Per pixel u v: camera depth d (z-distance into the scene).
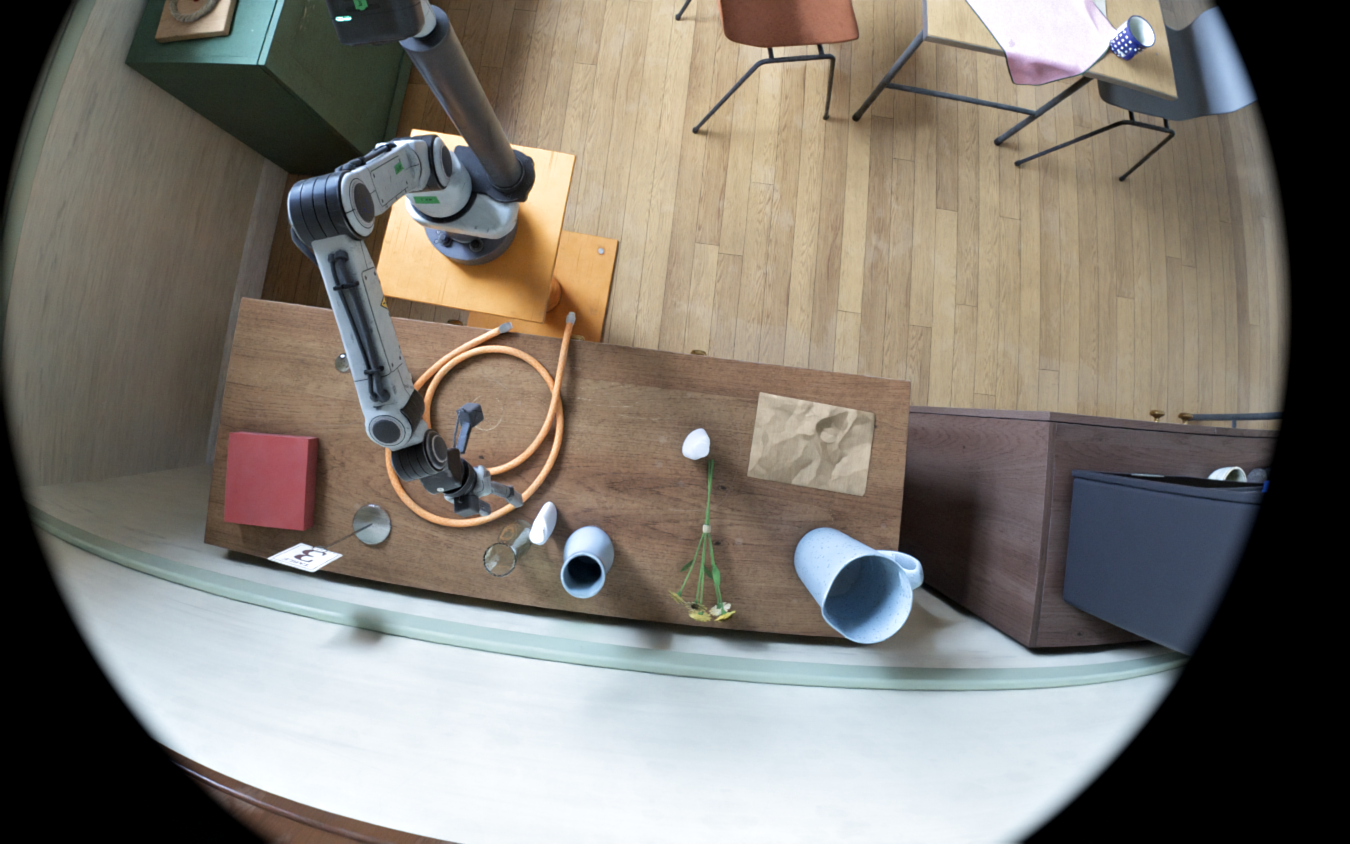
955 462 1.311
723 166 1.966
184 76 1.232
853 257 1.930
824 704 0.770
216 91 1.308
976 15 1.277
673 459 1.006
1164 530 0.751
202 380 1.636
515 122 1.975
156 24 1.177
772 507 0.998
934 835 0.482
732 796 0.552
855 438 1.016
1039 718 0.724
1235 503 0.626
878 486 1.006
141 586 0.774
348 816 0.436
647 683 0.791
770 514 0.996
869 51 2.042
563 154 1.105
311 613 0.820
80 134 1.094
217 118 1.480
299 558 0.749
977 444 1.232
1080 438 1.004
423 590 1.022
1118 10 1.297
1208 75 1.518
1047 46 1.270
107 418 1.273
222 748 0.475
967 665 0.923
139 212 1.322
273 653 0.695
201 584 0.821
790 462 1.008
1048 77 1.310
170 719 0.486
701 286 1.906
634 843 0.468
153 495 1.245
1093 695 0.782
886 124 2.002
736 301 1.901
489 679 0.742
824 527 0.995
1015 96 2.032
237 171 1.689
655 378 1.026
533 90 1.993
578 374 1.024
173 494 1.292
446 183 0.802
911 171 1.978
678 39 2.031
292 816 0.389
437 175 0.774
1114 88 1.568
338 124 1.513
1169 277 1.947
